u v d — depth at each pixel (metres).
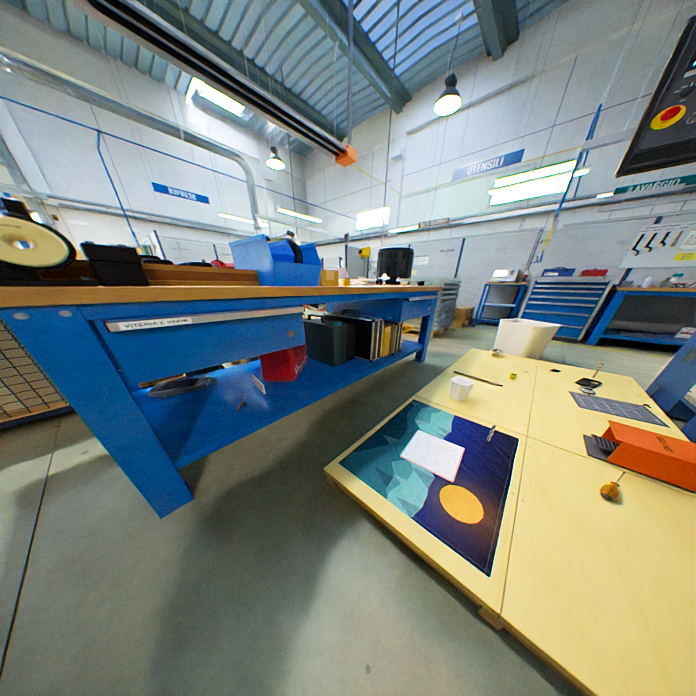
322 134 4.145
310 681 0.383
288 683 0.381
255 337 0.677
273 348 0.739
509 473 0.696
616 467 0.726
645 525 0.550
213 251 4.672
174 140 5.952
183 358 0.549
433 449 0.788
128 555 0.555
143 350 0.486
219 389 1.059
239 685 0.379
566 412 1.040
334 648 0.418
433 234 6.556
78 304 0.398
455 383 1.096
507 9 3.830
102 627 0.439
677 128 0.707
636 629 0.383
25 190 4.440
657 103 0.709
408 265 1.575
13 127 4.249
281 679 0.385
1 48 3.974
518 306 3.428
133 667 0.395
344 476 0.677
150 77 5.321
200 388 1.038
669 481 0.659
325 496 0.716
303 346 1.275
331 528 0.623
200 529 0.615
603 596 0.423
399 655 0.412
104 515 0.648
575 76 4.038
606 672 0.339
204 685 0.378
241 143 6.953
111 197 5.479
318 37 4.398
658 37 3.434
